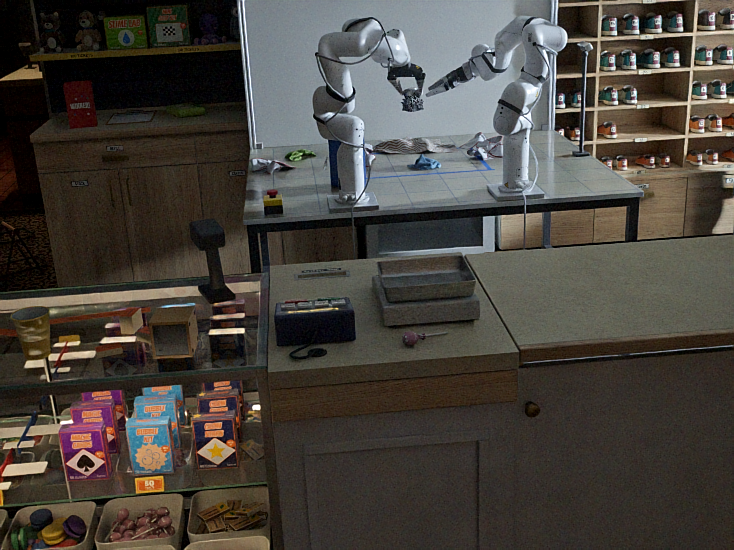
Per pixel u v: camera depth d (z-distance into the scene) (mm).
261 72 4274
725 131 4948
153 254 4721
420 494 1953
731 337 1877
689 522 2120
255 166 3940
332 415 1842
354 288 2194
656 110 5190
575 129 4868
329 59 3145
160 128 4475
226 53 4849
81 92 4493
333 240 4786
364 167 3605
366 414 1873
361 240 5147
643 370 1968
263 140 4386
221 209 4672
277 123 4364
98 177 4557
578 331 1907
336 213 3312
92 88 4573
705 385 1996
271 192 3321
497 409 1898
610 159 5100
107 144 4504
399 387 1834
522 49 4358
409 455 1917
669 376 1980
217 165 4591
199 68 4863
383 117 4405
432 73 4355
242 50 4202
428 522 1979
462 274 2074
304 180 3775
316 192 3591
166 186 4604
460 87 4392
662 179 4923
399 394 1840
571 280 2180
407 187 3601
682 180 4935
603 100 4886
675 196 4964
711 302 2019
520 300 2078
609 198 3395
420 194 3498
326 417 1844
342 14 4220
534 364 1952
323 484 1922
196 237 2129
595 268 2248
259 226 3309
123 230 4662
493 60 3530
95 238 4663
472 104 4426
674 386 1989
